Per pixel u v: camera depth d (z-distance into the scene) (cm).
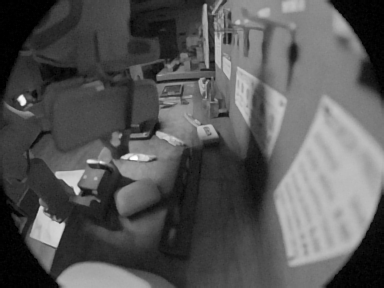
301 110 11.9
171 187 29.9
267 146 20.7
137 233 21.7
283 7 9.5
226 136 42.5
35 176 25.8
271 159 19.5
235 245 19.5
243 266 16.3
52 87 11.2
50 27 8.3
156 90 25.7
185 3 294.4
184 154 32.4
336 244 5.2
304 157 11.5
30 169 23.9
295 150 13.4
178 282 15.0
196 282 15.0
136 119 23.1
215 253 18.8
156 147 40.3
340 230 5.4
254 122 26.1
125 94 20.7
